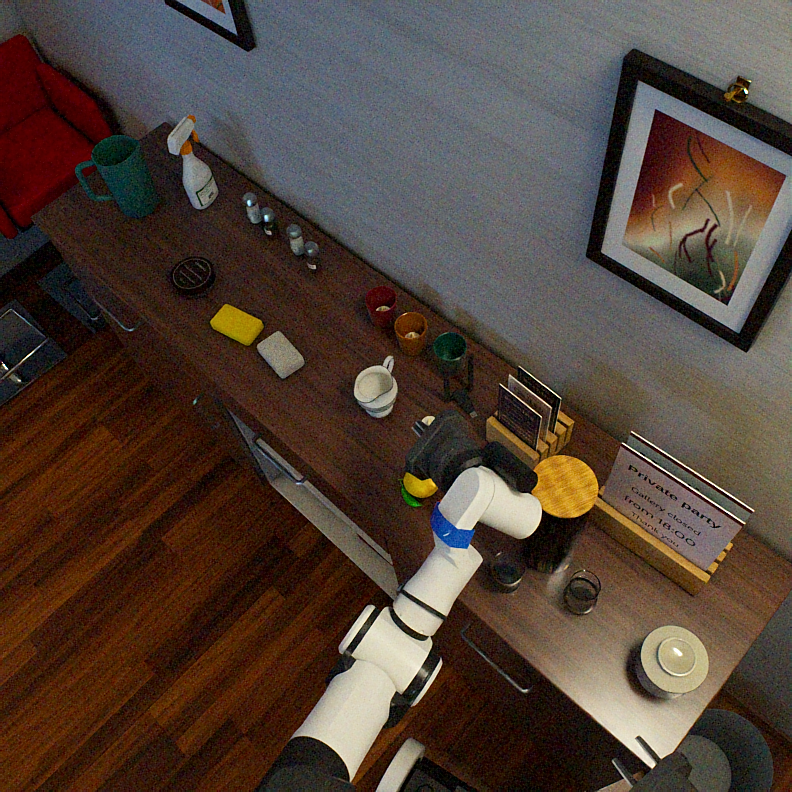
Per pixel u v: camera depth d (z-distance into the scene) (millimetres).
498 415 1508
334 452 1611
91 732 2233
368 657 1051
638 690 1331
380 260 1818
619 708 1320
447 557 1052
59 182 2465
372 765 2128
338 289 1827
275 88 1619
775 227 930
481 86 1160
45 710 2274
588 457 1555
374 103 1394
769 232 942
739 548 1438
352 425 1639
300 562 2435
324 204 1831
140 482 2627
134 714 2249
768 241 952
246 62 1633
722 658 1344
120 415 2768
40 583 2476
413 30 1184
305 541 2468
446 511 1054
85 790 2153
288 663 2285
